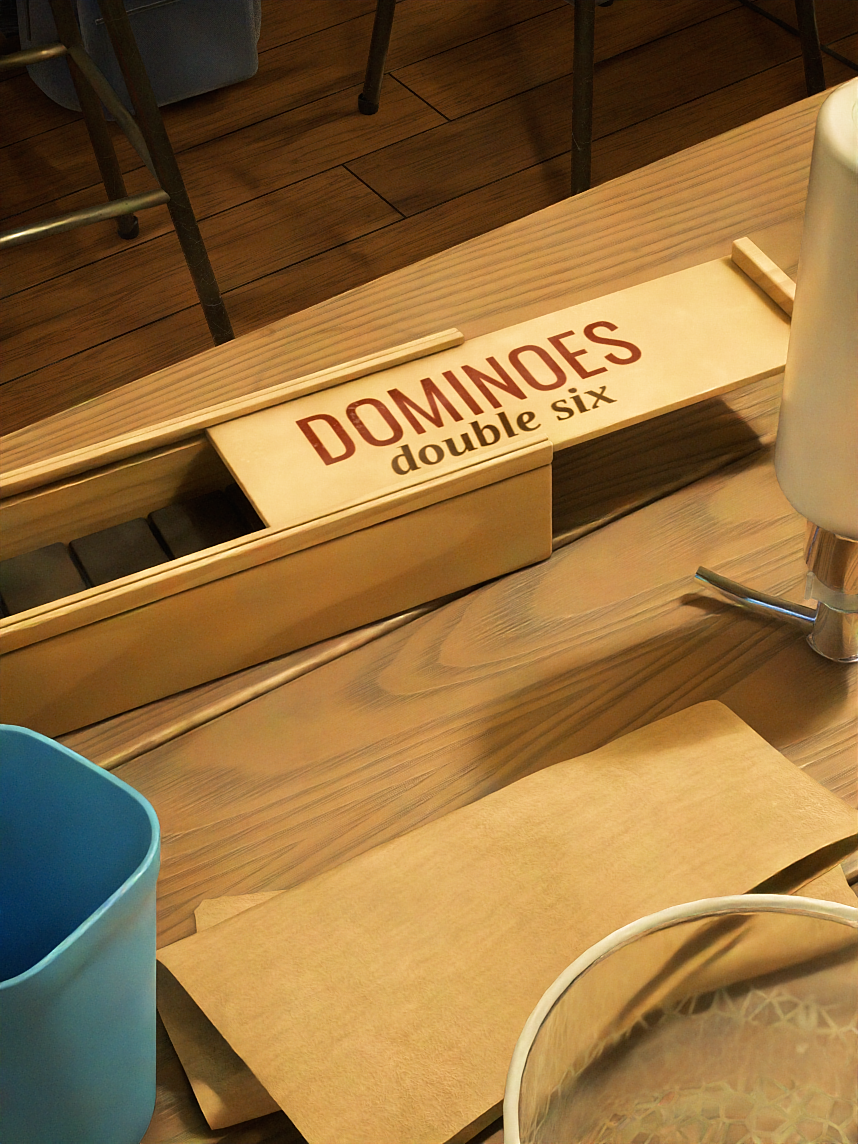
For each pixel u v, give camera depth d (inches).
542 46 111.64
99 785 19.75
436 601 26.78
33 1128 19.88
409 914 22.39
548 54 111.08
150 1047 20.68
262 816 24.42
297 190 103.27
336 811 24.43
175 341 95.40
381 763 24.91
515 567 26.97
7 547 26.32
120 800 19.64
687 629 26.26
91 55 102.95
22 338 95.91
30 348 95.38
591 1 93.12
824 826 22.80
